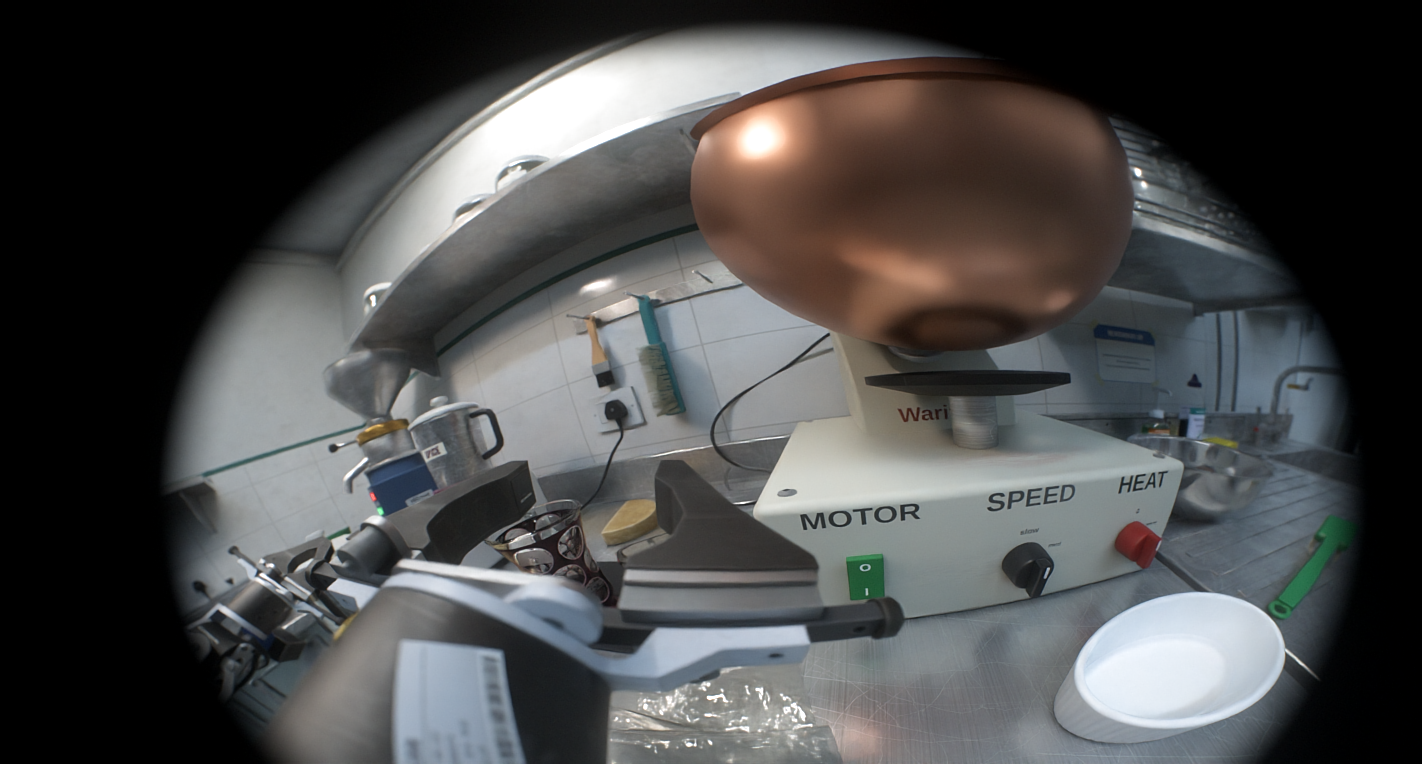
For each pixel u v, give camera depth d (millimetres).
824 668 200
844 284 150
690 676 57
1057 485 159
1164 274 165
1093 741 73
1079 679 89
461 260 307
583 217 334
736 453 593
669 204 366
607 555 434
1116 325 346
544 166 167
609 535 454
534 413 650
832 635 71
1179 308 258
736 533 88
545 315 529
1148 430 363
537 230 324
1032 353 437
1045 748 84
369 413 444
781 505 199
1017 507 171
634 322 527
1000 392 174
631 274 473
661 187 300
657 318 519
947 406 311
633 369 575
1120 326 344
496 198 192
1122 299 310
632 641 64
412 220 342
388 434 483
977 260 100
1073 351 409
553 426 659
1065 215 58
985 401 215
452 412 390
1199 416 291
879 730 137
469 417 428
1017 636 176
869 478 214
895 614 70
